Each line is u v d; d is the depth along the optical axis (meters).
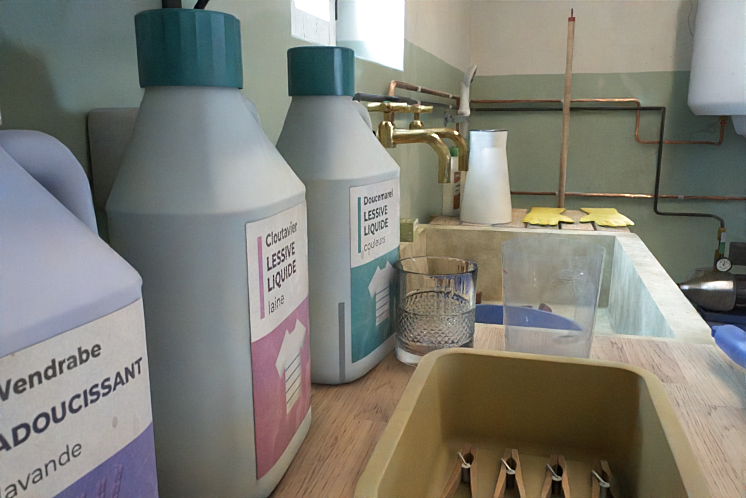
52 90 0.449
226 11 0.680
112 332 0.258
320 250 0.534
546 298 1.562
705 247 2.729
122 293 0.263
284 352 0.405
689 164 2.678
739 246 2.470
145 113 0.349
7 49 0.411
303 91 0.530
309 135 0.528
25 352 0.218
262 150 0.379
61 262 0.236
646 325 1.011
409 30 1.569
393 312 0.632
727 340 0.580
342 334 0.550
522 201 2.886
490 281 1.591
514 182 2.879
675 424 0.341
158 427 0.366
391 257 0.614
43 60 0.440
